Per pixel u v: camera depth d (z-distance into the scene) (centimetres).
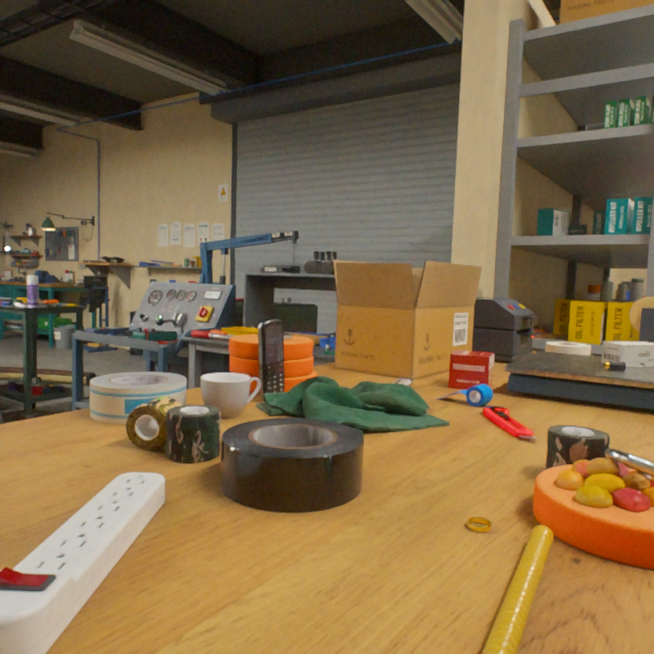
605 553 41.3
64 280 892.5
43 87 654.5
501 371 130.2
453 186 513.1
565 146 187.0
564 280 287.6
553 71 213.4
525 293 228.6
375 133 555.5
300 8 477.9
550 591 36.8
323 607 34.1
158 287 293.9
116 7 451.0
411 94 531.6
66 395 392.9
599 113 262.6
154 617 32.5
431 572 38.7
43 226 783.5
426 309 117.2
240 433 54.0
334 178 585.4
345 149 575.9
